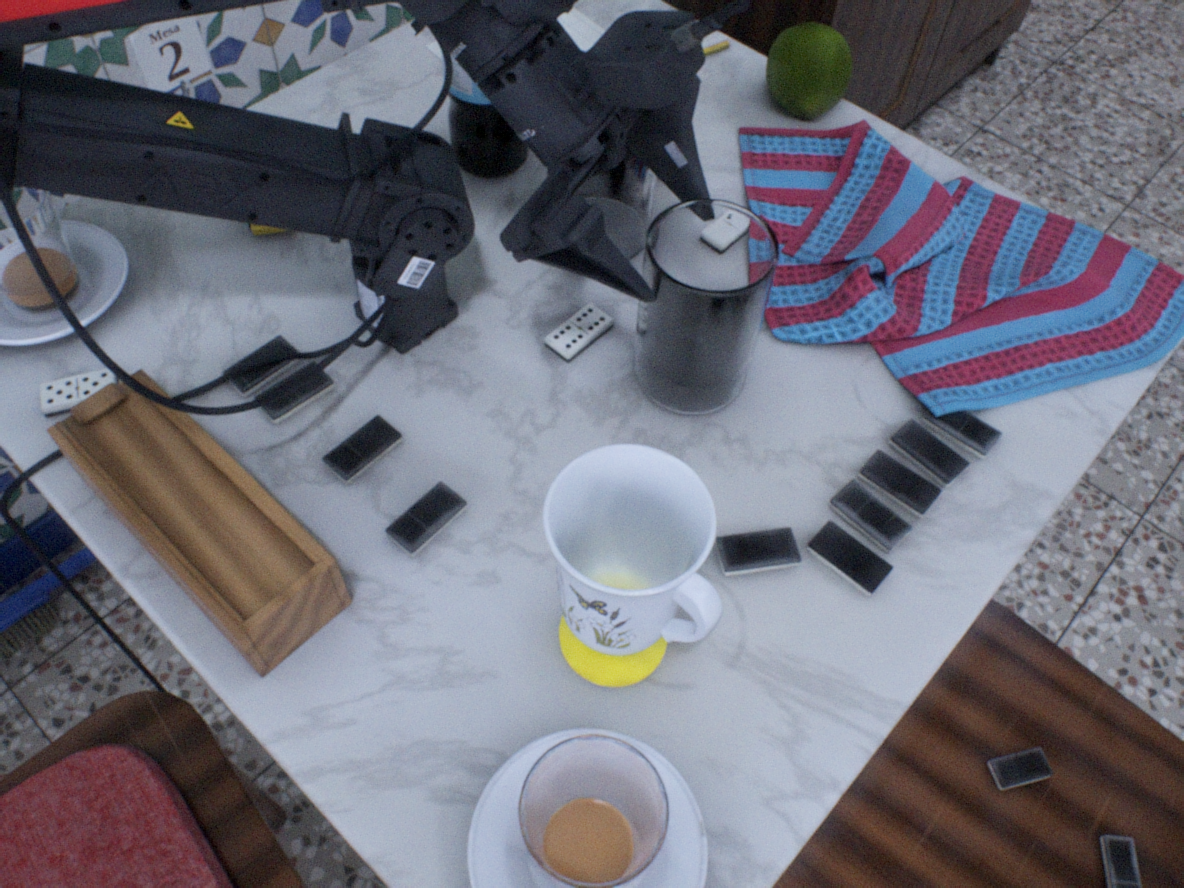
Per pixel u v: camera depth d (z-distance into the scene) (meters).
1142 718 0.851
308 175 0.542
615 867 0.478
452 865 0.496
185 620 0.566
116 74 1.050
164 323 0.692
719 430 0.656
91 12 0.449
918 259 0.722
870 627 0.578
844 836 0.787
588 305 0.703
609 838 0.486
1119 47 2.221
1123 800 0.810
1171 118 2.077
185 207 0.550
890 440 0.651
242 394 0.654
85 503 0.607
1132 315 0.716
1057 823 0.798
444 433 0.647
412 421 0.652
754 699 0.551
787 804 0.519
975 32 1.883
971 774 0.819
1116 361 0.700
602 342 0.696
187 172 0.532
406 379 0.671
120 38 1.029
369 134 0.592
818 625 0.578
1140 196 1.927
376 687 0.547
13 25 0.444
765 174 0.802
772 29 1.450
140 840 0.731
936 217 0.745
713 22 0.451
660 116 0.585
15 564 1.347
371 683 0.548
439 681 0.551
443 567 0.591
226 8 0.466
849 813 0.797
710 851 0.504
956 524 0.621
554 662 0.559
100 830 0.732
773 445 0.651
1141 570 1.447
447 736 0.533
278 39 1.179
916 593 0.592
